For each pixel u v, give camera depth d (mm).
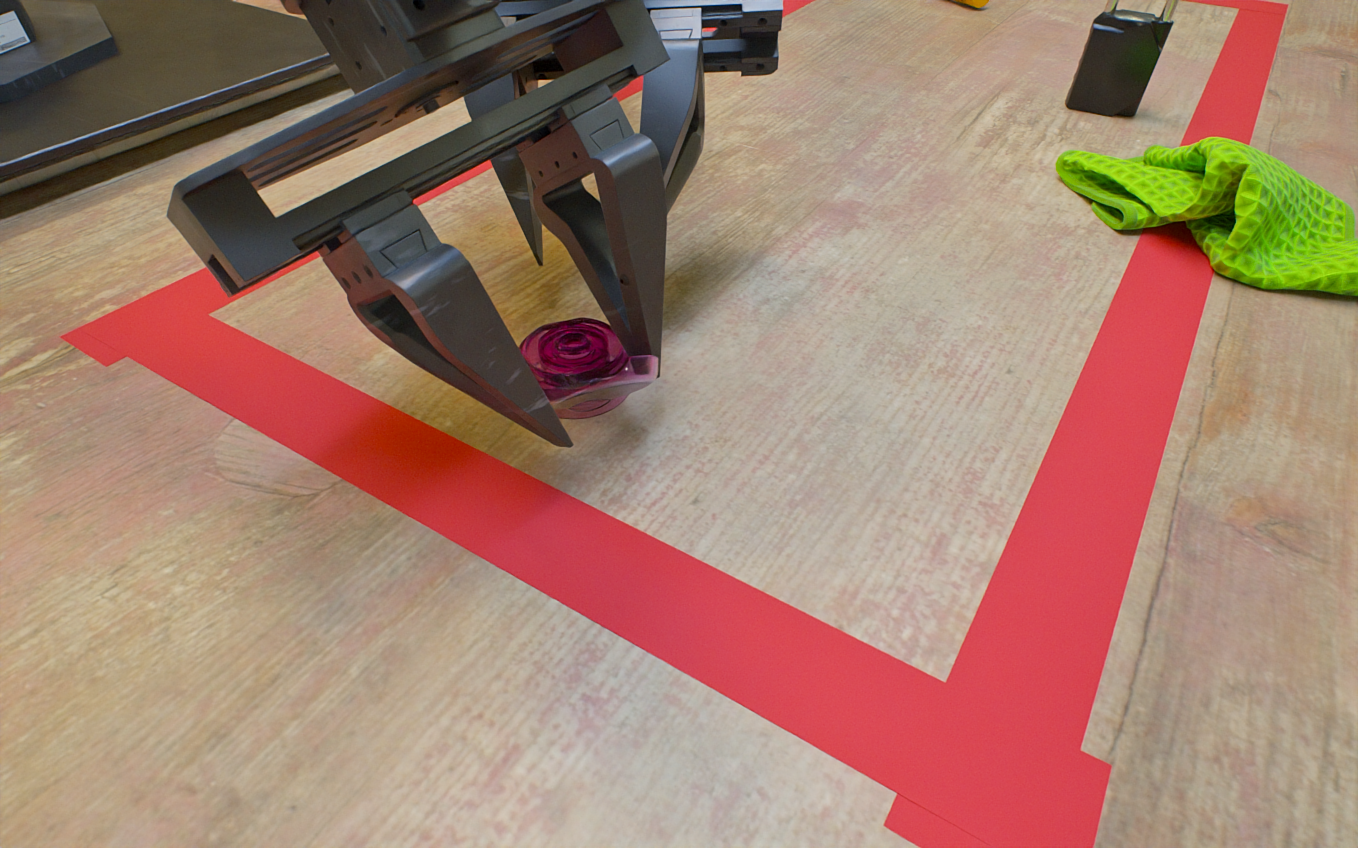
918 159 453
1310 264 351
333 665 215
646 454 276
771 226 394
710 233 389
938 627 225
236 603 229
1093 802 190
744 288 353
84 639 220
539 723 203
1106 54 481
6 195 411
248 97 495
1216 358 319
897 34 620
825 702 208
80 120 417
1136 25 465
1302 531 252
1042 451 278
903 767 195
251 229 185
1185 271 366
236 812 186
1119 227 390
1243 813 188
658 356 271
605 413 291
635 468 270
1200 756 198
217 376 304
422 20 186
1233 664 217
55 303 339
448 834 183
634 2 245
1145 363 315
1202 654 220
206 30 529
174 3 573
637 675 213
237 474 267
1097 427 287
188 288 349
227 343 319
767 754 198
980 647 220
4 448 275
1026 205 413
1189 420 291
